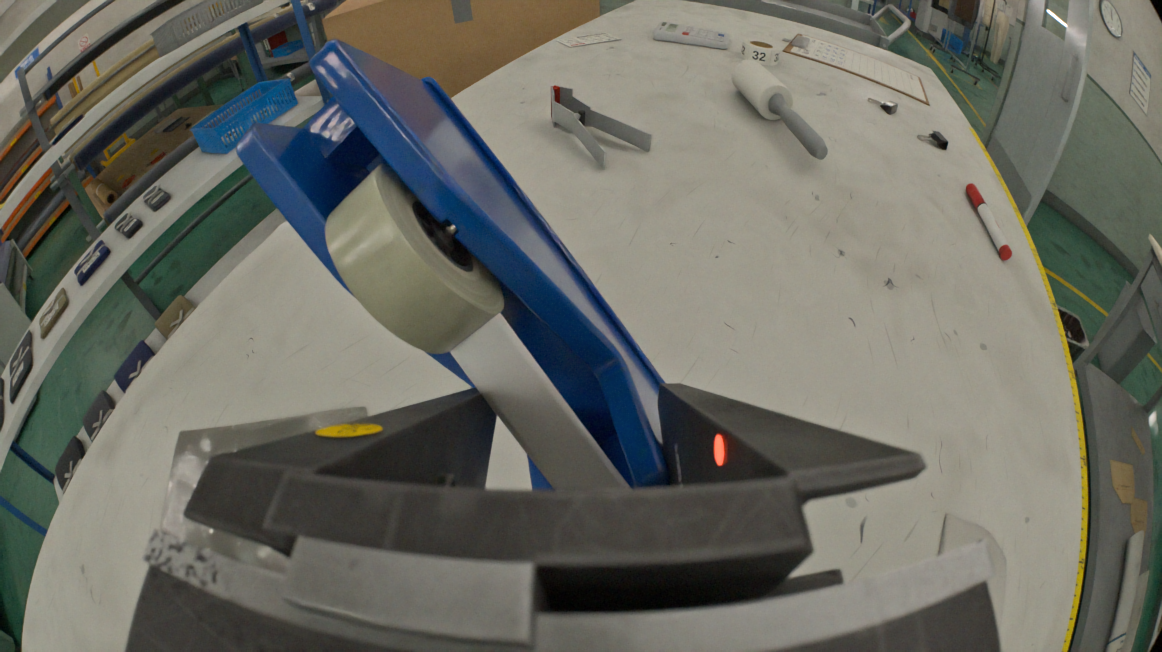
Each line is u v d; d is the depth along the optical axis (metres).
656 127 0.490
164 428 0.269
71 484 0.225
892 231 0.359
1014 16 4.429
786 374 0.272
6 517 0.776
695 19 0.866
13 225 2.205
